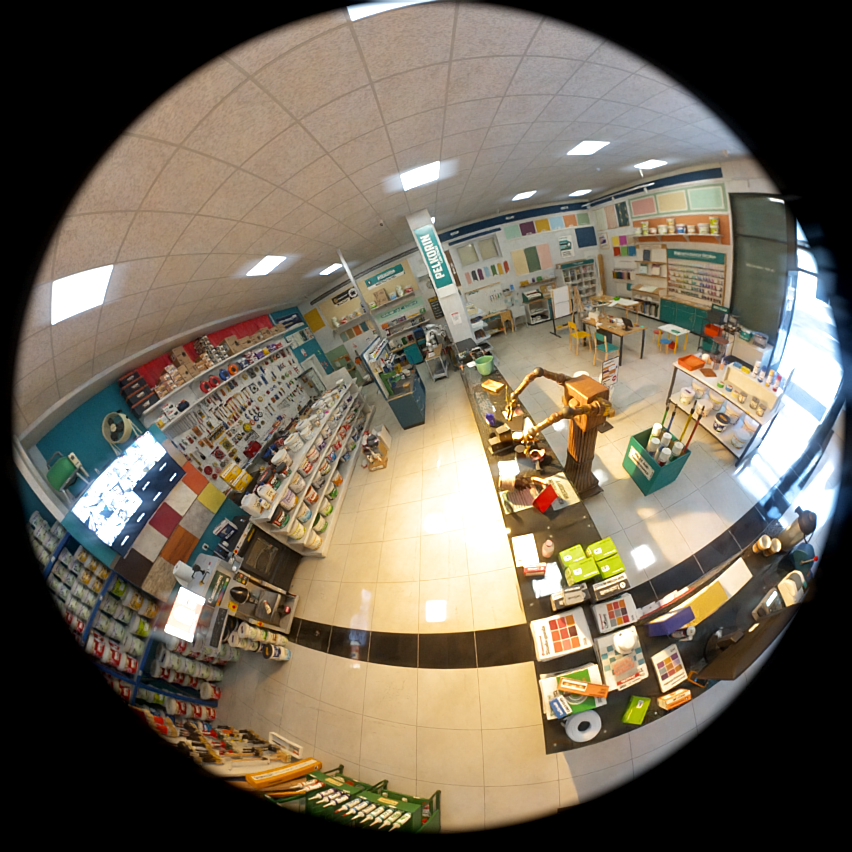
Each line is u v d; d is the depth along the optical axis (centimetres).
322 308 735.6
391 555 254.5
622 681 35.8
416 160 171.1
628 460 202.6
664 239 297.0
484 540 229.6
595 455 250.8
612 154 157.2
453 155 176.2
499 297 702.5
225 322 371.4
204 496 218.9
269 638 156.9
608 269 578.3
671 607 51.9
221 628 107.2
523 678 102.9
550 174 268.9
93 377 98.7
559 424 322.7
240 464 376.8
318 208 199.8
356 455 465.9
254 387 463.5
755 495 83.2
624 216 377.8
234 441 375.4
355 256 516.9
